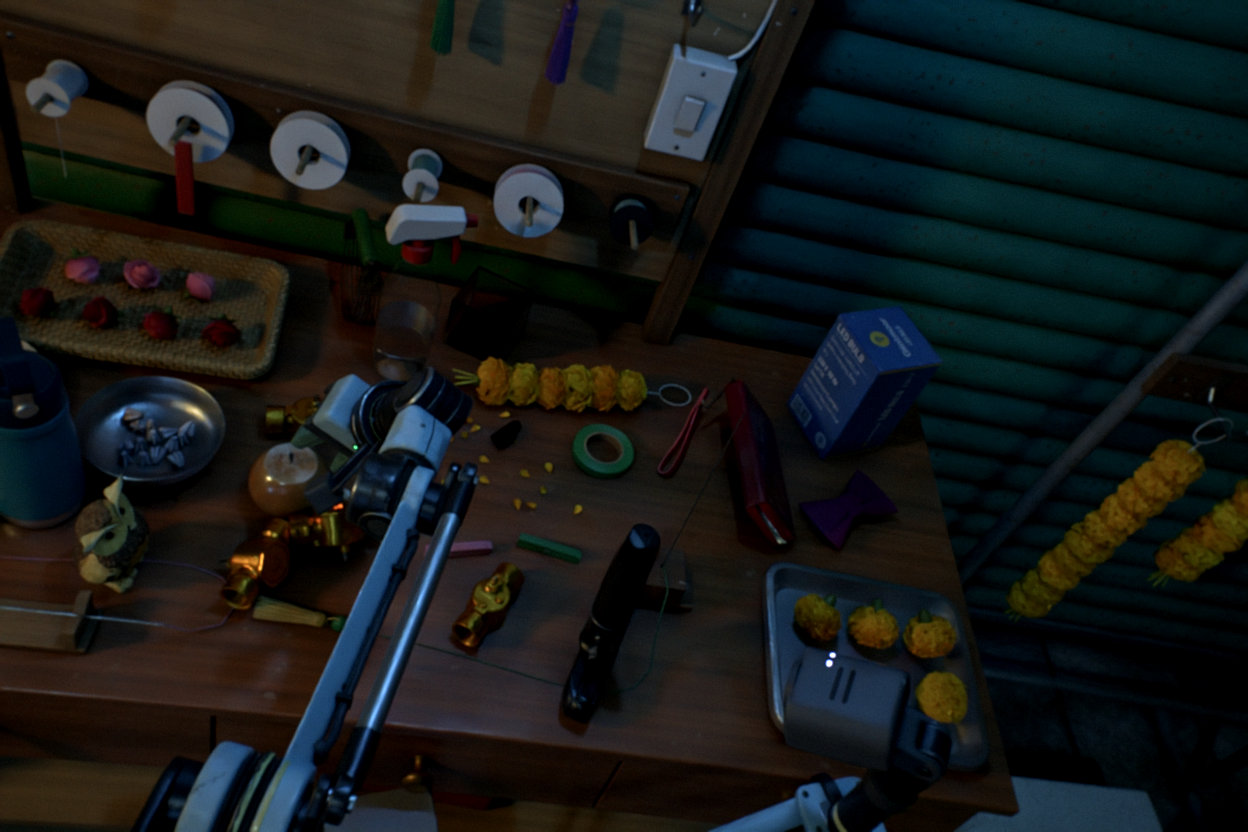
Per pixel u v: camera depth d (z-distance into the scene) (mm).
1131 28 1320
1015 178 1463
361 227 1269
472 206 1310
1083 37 1315
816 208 1499
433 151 1233
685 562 1239
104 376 1203
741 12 1122
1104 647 2336
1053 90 1368
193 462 1144
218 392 1226
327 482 887
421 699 1052
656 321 1432
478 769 1134
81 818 1313
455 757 1113
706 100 1165
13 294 1241
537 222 1255
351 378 946
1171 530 2052
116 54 1157
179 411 1179
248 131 1220
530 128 1227
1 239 1290
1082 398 1780
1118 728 2210
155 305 1241
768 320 1664
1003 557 2127
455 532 753
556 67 1126
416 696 1053
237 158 1267
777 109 1381
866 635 1199
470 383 1332
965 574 1594
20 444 975
